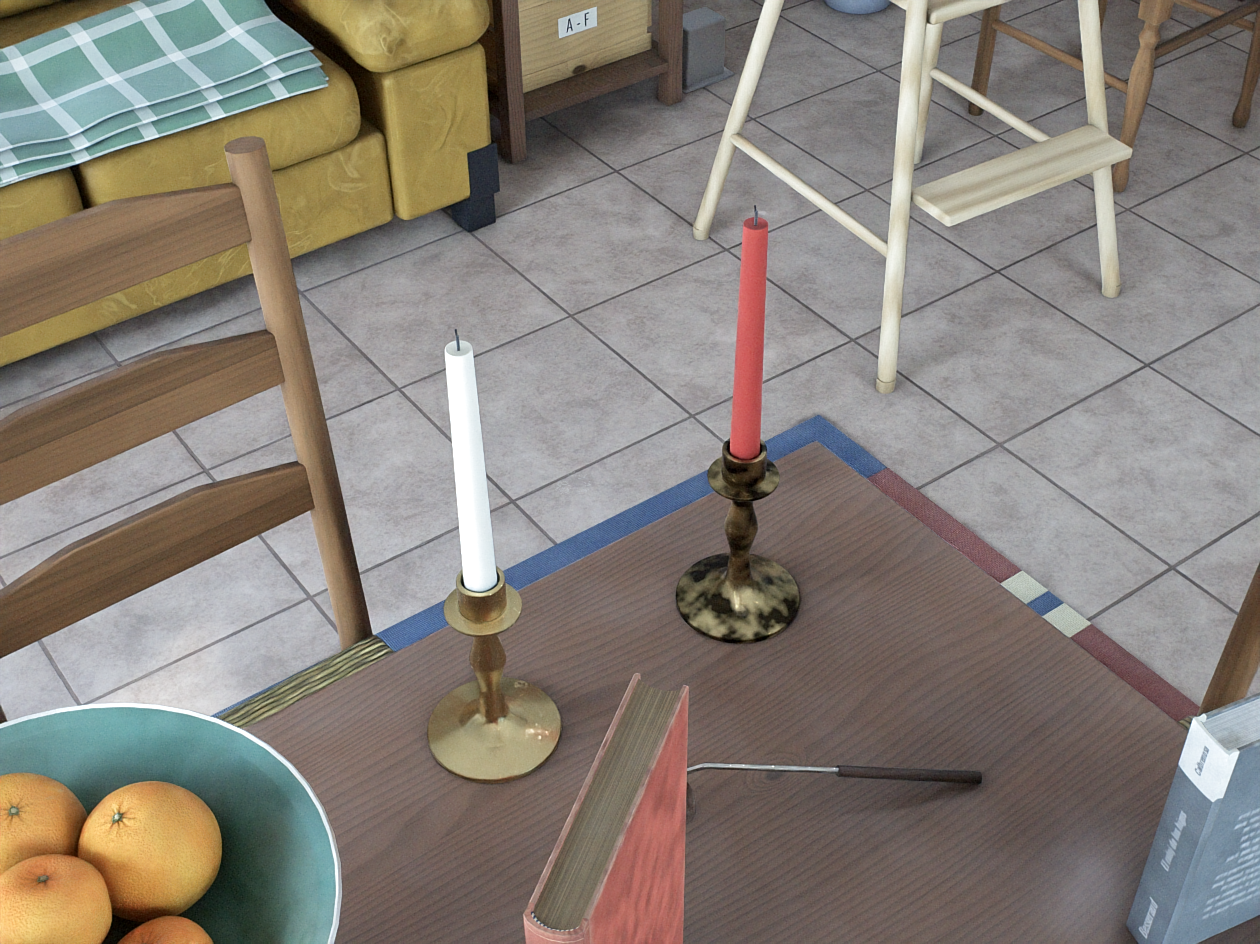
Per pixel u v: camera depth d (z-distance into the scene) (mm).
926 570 1293
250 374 1443
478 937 1049
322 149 2743
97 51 2646
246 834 946
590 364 2748
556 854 785
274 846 932
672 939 982
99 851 887
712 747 1162
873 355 2759
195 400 1420
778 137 3301
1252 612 1474
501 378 2722
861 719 1180
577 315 2853
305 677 1608
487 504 1031
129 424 1390
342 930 1053
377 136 2830
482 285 2923
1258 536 2422
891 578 1286
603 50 3301
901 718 1180
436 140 2878
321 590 2357
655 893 900
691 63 3423
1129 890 1070
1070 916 1056
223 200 1353
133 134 2530
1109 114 3357
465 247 3015
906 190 2526
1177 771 948
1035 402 2661
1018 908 1061
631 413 2650
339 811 1124
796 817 1116
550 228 3059
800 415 2642
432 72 2797
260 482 1500
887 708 1187
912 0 2395
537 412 2654
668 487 2515
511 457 2572
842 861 1089
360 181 2854
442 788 1137
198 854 899
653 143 3288
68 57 2632
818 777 1141
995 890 1071
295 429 1500
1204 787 927
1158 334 2795
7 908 845
